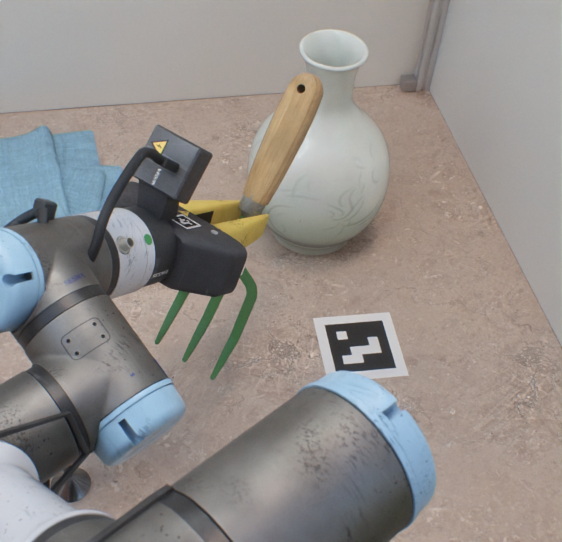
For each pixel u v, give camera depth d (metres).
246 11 1.159
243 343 0.966
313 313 1.001
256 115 1.228
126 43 1.157
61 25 1.120
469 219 1.118
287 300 1.011
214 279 0.690
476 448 0.898
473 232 1.103
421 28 1.233
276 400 0.920
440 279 1.047
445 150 1.205
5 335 0.953
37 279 0.544
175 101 1.237
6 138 1.154
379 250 1.072
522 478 0.878
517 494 0.866
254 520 0.346
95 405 0.532
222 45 1.189
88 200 1.078
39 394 0.522
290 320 0.992
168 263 0.669
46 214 0.586
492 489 0.868
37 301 0.548
